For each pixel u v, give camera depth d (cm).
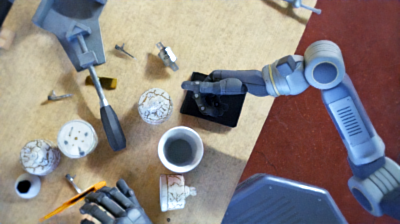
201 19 103.1
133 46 102.0
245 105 101.3
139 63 101.6
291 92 87.4
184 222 98.1
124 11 102.8
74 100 100.2
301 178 189.6
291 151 190.7
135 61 101.6
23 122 99.4
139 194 98.4
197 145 91.8
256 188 164.0
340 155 191.2
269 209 163.2
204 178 99.3
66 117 99.8
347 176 190.3
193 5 103.4
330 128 192.3
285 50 103.0
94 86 98.1
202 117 99.4
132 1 103.1
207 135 100.3
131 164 99.1
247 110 101.2
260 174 173.3
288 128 191.8
